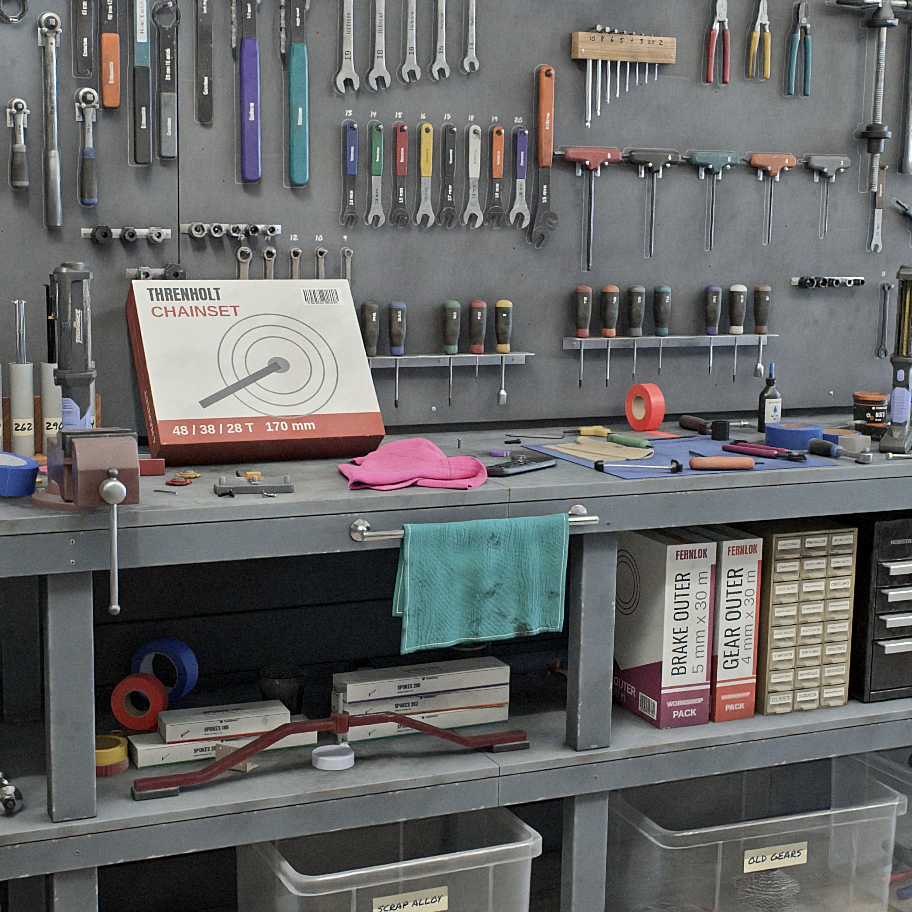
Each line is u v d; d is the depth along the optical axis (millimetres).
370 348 3015
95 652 2950
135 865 3044
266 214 2934
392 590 3173
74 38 2751
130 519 2323
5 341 2781
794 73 3318
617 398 3289
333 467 2728
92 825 2383
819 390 3490
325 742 2748
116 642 2963
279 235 2949
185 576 2997
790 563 2901
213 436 2686
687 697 2856
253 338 2811
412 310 3078
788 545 2893
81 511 2313
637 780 2766
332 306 2903
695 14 3227
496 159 3084
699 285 3327
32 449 2707
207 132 2867
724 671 2880
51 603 2322
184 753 2631
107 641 2956
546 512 2600
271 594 3071
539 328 3193
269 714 2676
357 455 2851
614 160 3174
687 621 2832
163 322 2766
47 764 2387
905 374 2987
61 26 2739
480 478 2604
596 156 3154
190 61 2836
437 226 3072
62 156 2773
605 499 2641
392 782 2574
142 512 2329
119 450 2246
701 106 3264
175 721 2628
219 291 2837
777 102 3336
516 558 2525
